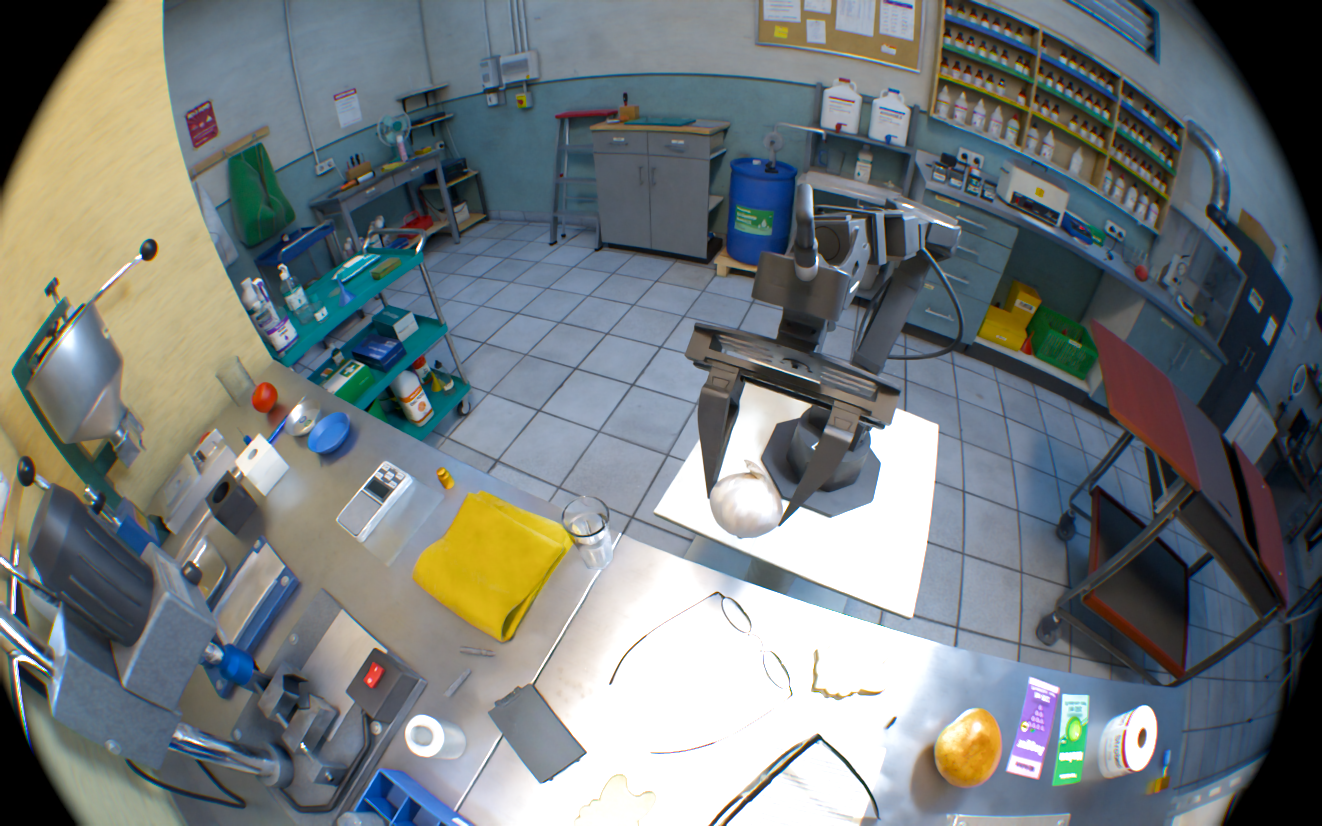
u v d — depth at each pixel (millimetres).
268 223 1777
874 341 567
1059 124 1114
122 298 357
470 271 2816
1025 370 1885
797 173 2274
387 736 315
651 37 1931
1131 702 236
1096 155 1123
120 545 123
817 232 288
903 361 2009
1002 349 1896
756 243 2335
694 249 2578
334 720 312
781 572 917
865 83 1672
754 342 285
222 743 189
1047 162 1312
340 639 377
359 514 493
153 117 237
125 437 297
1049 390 1858
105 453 299
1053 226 1384
